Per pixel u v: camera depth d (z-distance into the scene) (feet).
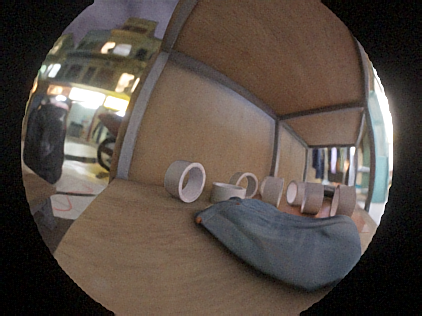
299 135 2.959
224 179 1.803
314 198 0.710
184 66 1.495
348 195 0.399
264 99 1.940
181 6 0.575
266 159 2.351
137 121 1.043
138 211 0.497
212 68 1.490
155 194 0.842
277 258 0.216
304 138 3.037
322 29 0.334
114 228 0.295
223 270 0.240
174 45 1.134
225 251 0.342
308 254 0.175
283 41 0.757
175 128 1.449
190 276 0.202
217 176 1.741
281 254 0.223
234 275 0.218
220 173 1.767
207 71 1.451
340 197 0.445
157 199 0.750
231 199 0.672
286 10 0.380
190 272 0.218
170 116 1.417
